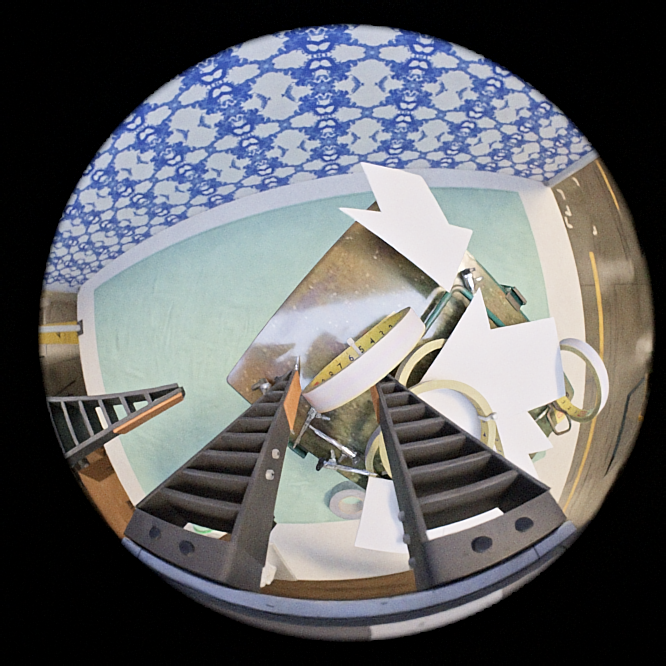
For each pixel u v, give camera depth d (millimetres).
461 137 367
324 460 178
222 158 344
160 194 363
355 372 100
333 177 509
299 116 290
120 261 517
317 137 358
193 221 513
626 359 1278
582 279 1257
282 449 85
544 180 489
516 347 153
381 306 181
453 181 508
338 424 184
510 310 180
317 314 181
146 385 528
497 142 361
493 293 180
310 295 180
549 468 536
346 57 164
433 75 195
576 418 137
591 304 1264
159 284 518
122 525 648
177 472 54
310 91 233
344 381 101
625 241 1227
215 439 73
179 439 533
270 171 438
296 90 225
